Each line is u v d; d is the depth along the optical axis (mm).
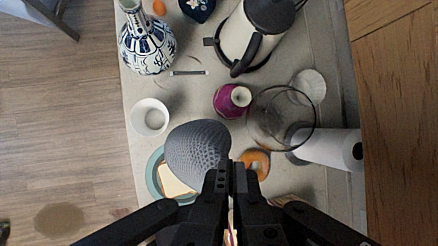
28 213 1286
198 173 186
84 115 1358
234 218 98
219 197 89
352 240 62
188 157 208
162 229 78
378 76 138
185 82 592
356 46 152
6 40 1256
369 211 159
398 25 119
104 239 63
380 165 145
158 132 505
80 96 1351
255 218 75
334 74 583
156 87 577
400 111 125
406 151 125
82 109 1354
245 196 89
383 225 147
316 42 638
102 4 1370
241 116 572
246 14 403
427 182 115
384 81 134
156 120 574
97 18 1365
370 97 147
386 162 140
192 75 596
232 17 469
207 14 542
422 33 107
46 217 1307
